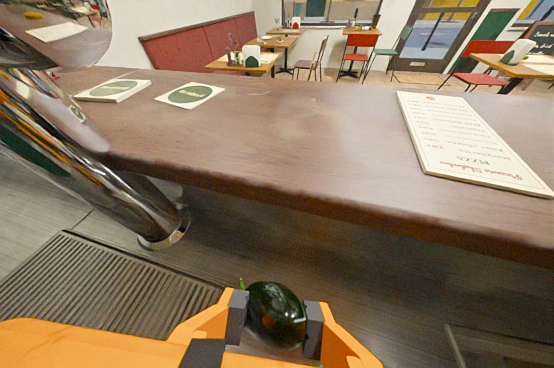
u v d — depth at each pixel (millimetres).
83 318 245
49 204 415
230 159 191
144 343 52
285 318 70
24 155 159
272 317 73
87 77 406
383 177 167
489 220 134
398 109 261
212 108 279
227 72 2482
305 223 304
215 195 322
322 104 279
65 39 88
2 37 72
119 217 254
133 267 290
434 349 233
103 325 255
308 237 344
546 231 127
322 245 332
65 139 170
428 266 296
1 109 135
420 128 217
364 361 62
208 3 2330
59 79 401
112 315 247
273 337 71
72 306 256
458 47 3152
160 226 310
